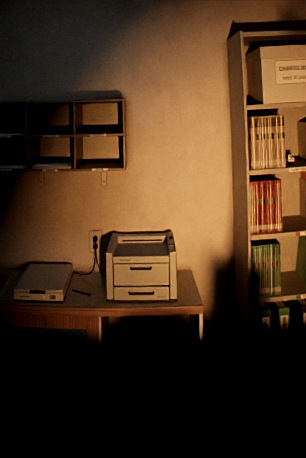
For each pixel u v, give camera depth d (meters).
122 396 2.268
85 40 2.562
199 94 2.477
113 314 1.890
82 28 2.572
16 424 1.859
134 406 2.242
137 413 2.180
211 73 2.487
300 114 2.395
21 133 2.291
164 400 2.249
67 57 2.556
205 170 2.419
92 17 2.577
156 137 2.463
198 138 2.445
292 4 2.505
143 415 2.161
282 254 2.301
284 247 2.305
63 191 2.458
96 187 2.449
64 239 2.422
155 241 2.267
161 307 1.882
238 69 2.213
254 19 2.510
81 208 2.439
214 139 2.438
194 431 2.012
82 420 1.843
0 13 2.619
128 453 1.886
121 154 2.452
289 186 2.348
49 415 1.856
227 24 2.517
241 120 2.165
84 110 2.498
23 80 2.557
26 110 2.231
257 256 2.016
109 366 2.067
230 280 2.328
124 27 2.556
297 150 2.370
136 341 2.307
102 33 2.560
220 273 2.337
